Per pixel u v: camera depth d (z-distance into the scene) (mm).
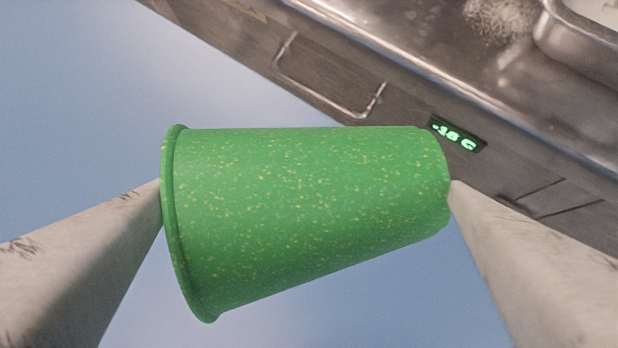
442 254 343
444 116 420
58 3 413
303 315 333
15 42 403
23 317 73
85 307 89
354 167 146
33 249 91
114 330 333
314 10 341
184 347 329
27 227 356
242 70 389
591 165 308
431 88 340
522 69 320
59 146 374
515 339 98
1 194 364
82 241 96
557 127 308
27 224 357
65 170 368
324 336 329
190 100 383
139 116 380
